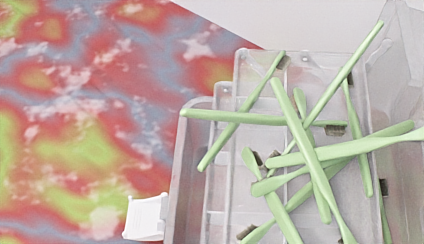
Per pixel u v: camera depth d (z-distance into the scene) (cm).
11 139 92.7
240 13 101.5
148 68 100.9
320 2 89.2
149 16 108.7
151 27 106.9
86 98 97.4
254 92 70.5
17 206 85.3
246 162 67.0
